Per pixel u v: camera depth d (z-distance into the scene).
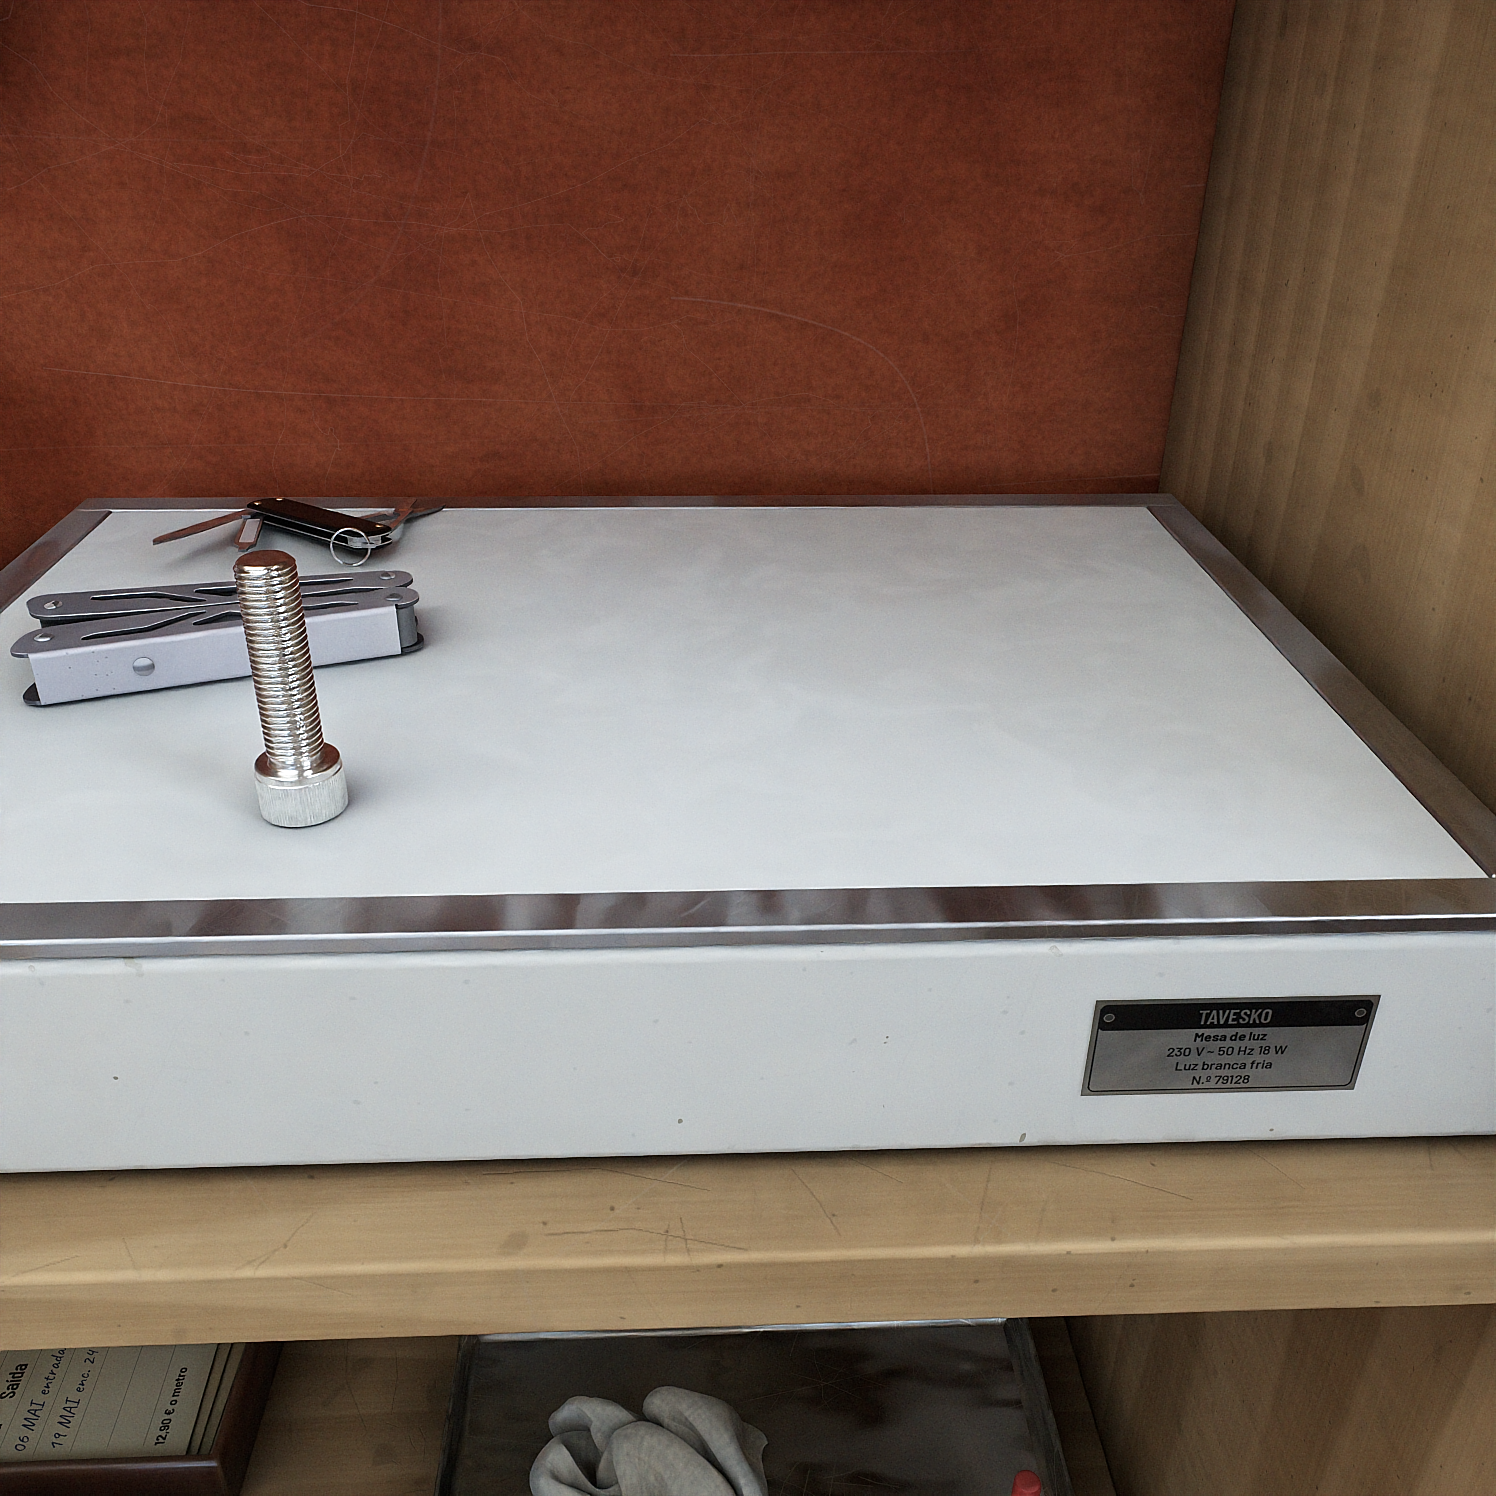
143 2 0.472
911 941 0.276
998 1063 0.292
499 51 0.484
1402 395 0.375
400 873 0.289
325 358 0.532
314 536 0.455
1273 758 0.337
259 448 0.547
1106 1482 0.647
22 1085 0.283
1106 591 0.432
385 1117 0.291
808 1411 0.674
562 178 0.505
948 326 0.537
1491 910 0.280
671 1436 0.619
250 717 0.350
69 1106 0.286
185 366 0.531
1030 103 0.500
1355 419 0.402
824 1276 0.287
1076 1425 0.672
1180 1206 0.297
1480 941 0.282
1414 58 0.368
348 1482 0.643
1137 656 0.389
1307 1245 0.290
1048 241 0.523
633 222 0.513
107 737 0.340
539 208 0.509
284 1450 0.657
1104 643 0.397
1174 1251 0.289
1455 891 0.286
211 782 0.321
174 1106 0.287
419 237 0.512
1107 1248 0.288
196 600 0.380
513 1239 0.287
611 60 0.487
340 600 0.379
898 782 0.325
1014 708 0.359
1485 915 0.279
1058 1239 0.289
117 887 0.283
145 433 0.542
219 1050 0.281
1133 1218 0.294
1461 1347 0.353
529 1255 0.284
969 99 0.498
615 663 0.381
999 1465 0.650
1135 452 0.564
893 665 0.382
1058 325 0.538
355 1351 0.705
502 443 0.551
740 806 0.314
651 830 0.305
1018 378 0.548
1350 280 0.404
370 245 0.513
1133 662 0.385
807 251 0.521
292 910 0.276
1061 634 0.402
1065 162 0.510
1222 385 0.500
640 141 0.500
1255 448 0.472
